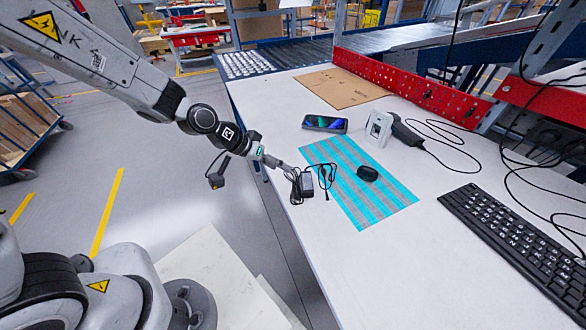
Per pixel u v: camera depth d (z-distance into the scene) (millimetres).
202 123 270
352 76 1128
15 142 1797
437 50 1145
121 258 298
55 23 140
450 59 1099
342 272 377
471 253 395
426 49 1198
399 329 313
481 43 957
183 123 271
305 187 505
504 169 560
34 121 2055
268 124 784
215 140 312
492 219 427
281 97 966
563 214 450
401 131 653
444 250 401
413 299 341
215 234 511
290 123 784
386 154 625
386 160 605
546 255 370
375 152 634
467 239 416
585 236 410
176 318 308
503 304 332
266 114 845
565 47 743
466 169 565
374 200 495
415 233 429
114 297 222
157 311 249
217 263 458
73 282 181
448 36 1088
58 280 173
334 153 636
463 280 360
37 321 151
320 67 1284
